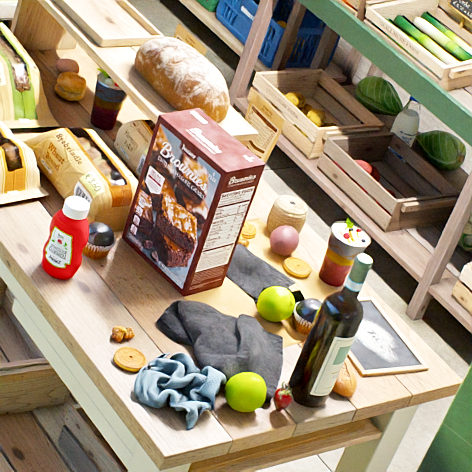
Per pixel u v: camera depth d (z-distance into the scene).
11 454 3.028
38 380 3.111
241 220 2.584
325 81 4.983
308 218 4.634
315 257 2.864
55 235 2.499
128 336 2.442
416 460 3.750
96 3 3.085
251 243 2.835
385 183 4.676
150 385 2.335
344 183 4.533
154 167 2.601
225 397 2.372
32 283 2.508
